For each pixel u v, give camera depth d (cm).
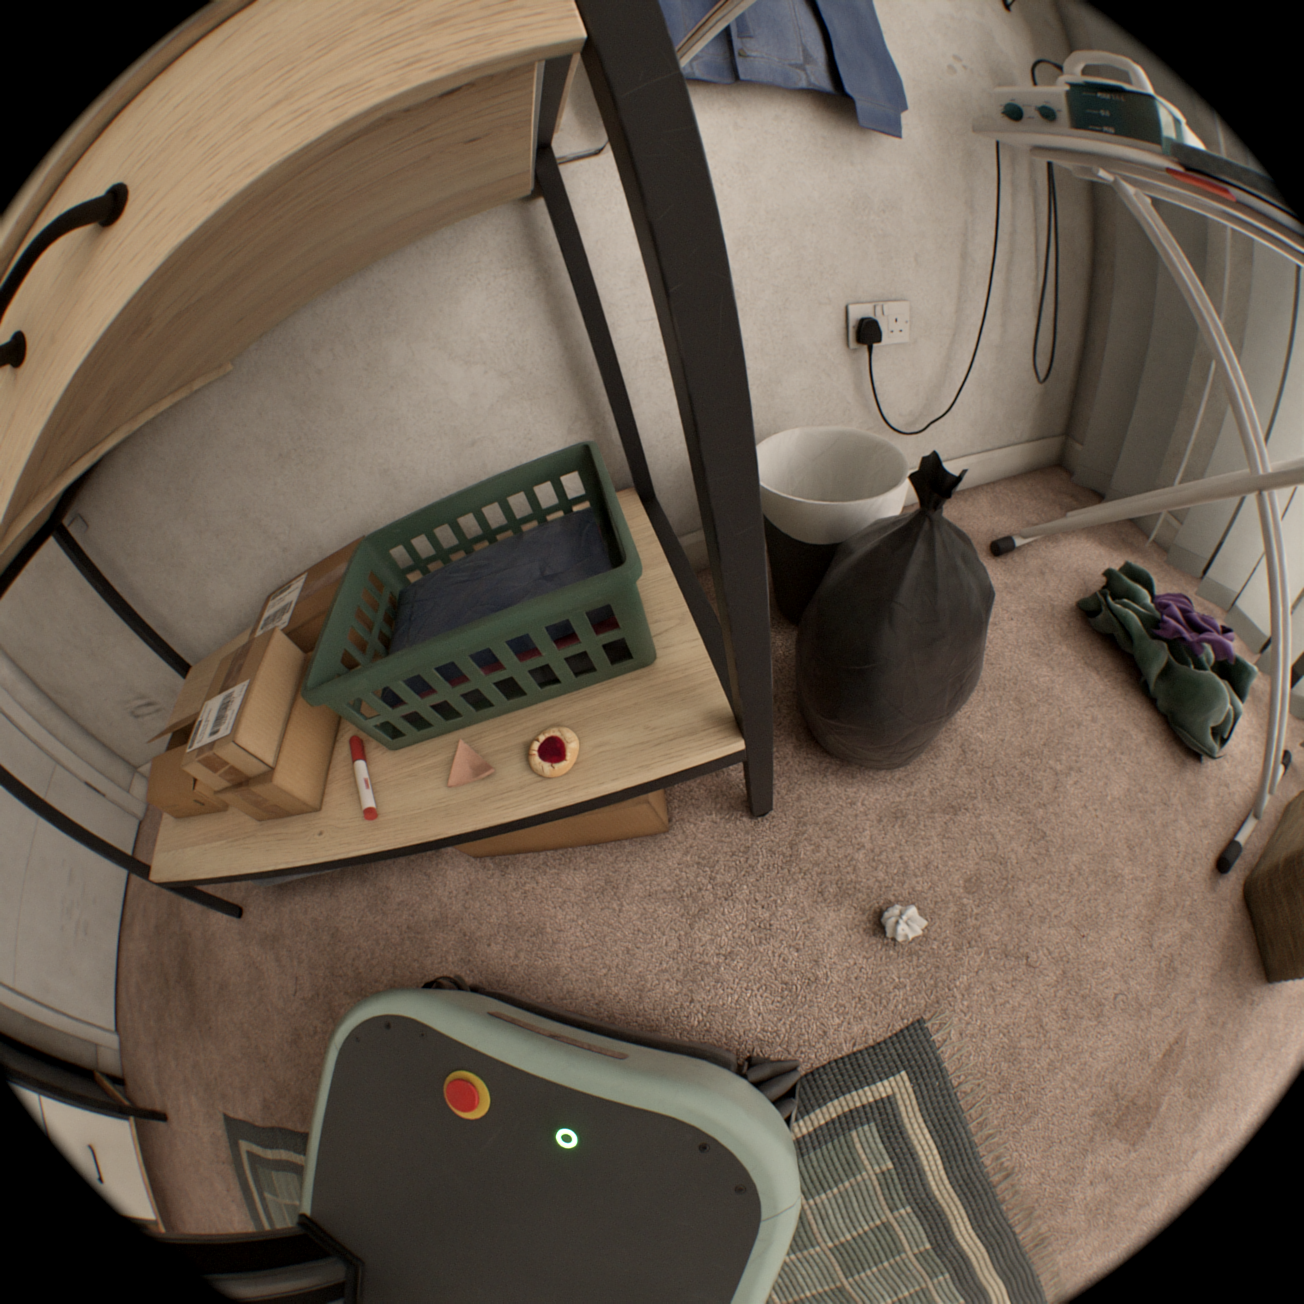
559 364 62.0
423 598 57.1
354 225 20.2
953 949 42.3
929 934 44.7
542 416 67.6
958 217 47.6
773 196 46.4
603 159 39.5
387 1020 29.6
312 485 63.2
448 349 55.5
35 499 11.8
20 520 10.3
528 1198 17.5
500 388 62.3
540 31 5.3
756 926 52.1
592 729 47.4
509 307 53.5
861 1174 25.7
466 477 71.7
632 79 7.7
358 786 47.3
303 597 61.0
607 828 59.8
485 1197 17.4
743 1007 45.5
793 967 47.4
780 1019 43.3
